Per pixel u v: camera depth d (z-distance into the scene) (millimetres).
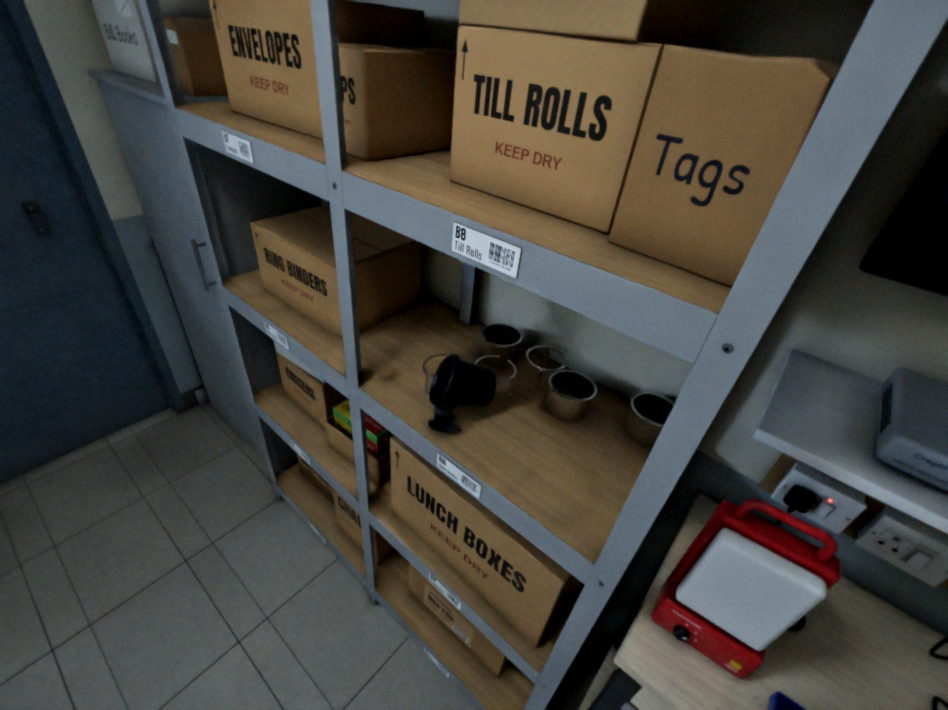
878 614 799
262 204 1350
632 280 461
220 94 1172
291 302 1199
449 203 608
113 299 1849
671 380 931
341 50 689
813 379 686
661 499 547
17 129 1431
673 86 426
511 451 857
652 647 725
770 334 772
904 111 567
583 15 473
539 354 1127
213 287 1455
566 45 499
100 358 1909
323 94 654
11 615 1463
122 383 2023
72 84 1440
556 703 1392
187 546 1697
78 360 1849
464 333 1177
